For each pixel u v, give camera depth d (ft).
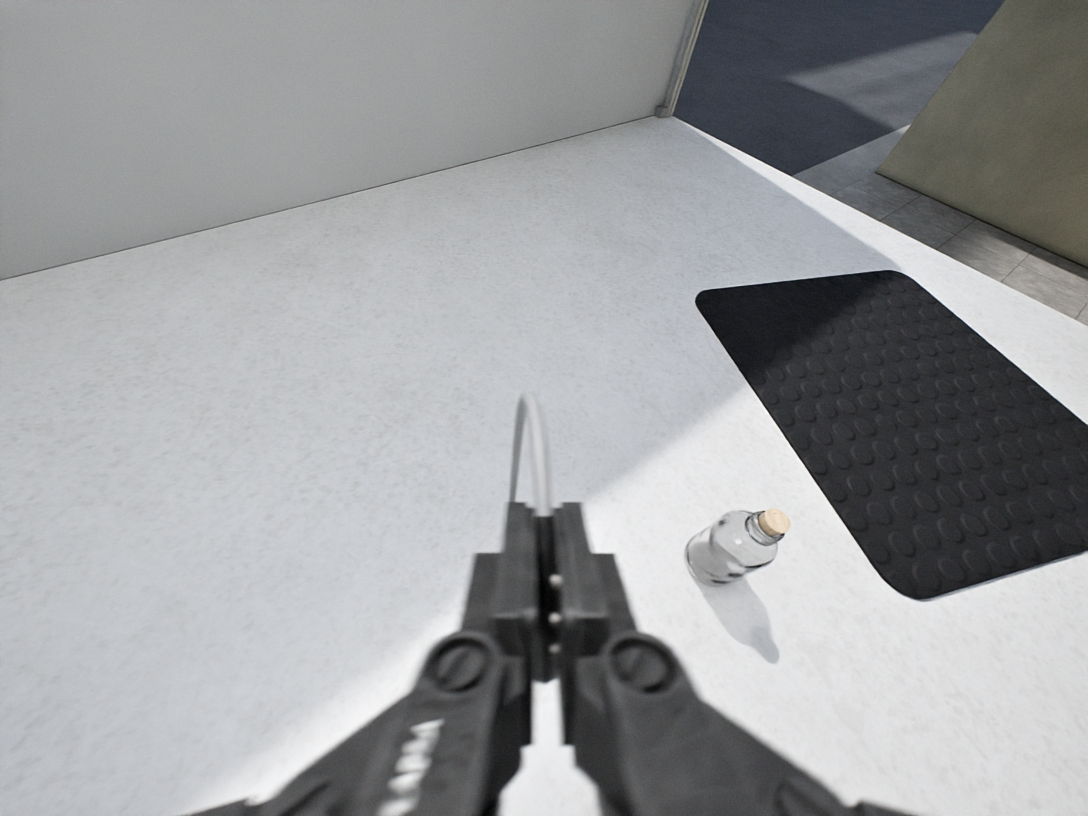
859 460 1.274
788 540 1.118
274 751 0.791
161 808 0.738
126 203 1.499
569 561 0.257
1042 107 6.487
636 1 2.160
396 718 0.169
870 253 1.998
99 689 0.825
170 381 1.256
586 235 1.898
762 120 9.621
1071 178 6.569
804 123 9.711
